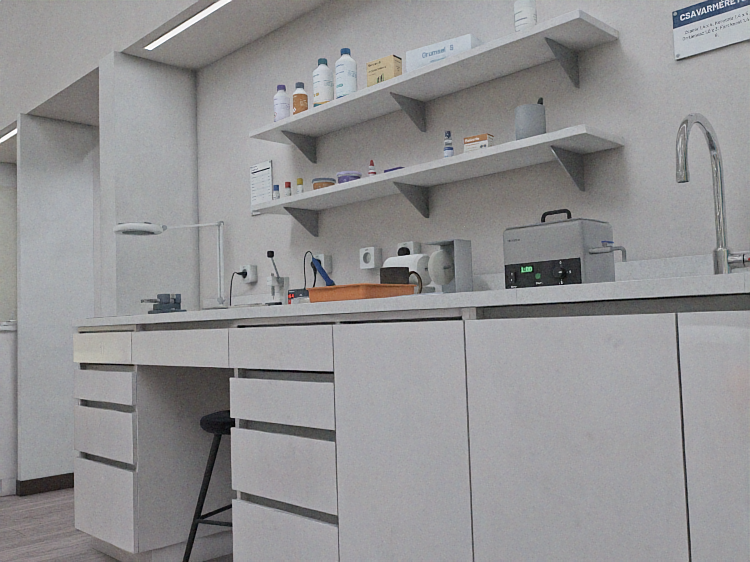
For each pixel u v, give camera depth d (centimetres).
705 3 169.2
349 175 236.4
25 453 380.2
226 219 314.9
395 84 214.8
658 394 115.3
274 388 188.2
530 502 131.9
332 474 171.2
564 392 127.4
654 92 178.3
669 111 175.6
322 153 269.2
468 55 194.9
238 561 198.4
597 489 122.5
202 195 329.5
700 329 110.8
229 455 271.2
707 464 109.6
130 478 245.4
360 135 254.4
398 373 156.4
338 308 170.4
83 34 338.3
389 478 157.7
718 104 167.4
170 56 316.7
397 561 155.5
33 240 390.2
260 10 273.8
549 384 129.6
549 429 129.4
